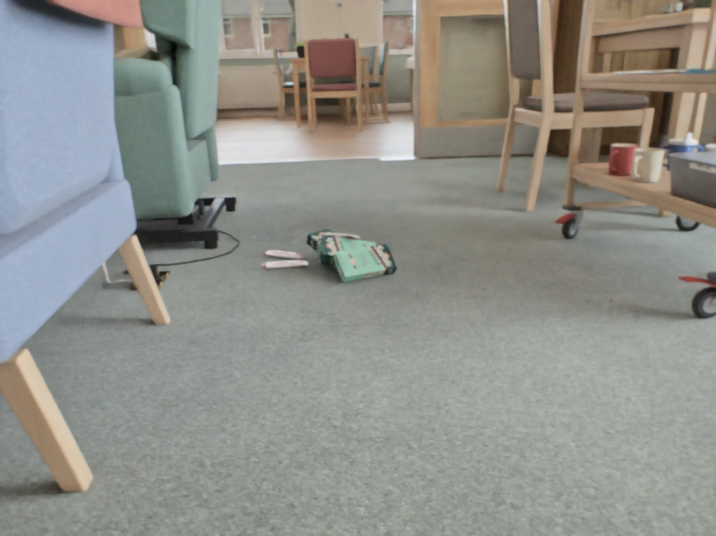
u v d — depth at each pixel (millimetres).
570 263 1785
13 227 831
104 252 1156
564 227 1998
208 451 945
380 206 2607
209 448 952
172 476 890
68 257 978
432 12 3647
